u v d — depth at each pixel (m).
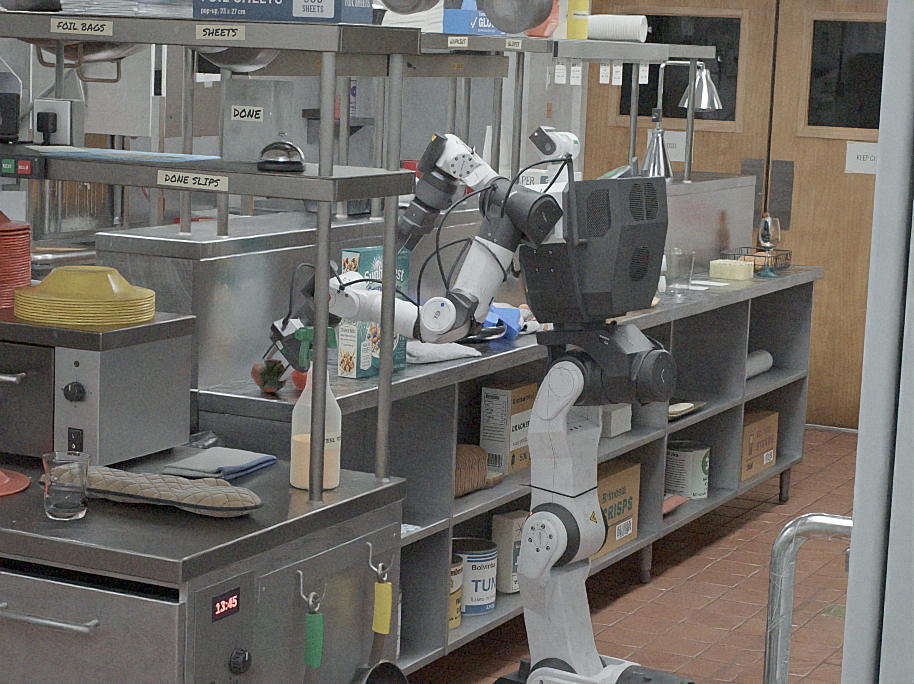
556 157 4.488
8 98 4.036
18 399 3.794
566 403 4.484
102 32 3.627
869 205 9.366
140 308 3.836
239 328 4.725
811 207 9.487
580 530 4.538
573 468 4.537
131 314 3.816
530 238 4.306
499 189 4.332
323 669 3.601
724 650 5.951
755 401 8.041
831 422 9.558
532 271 4.467
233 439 4.571
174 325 3.895
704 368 7.308
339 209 5.337
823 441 9.255
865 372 0.594
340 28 3.424
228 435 4.575
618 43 6.425
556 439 4.524
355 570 3.670
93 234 8.218
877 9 9.251
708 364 7.299
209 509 3.404
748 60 9.542
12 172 3.718
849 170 9.388
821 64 14.615
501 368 5.335
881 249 0.588
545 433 4.531
